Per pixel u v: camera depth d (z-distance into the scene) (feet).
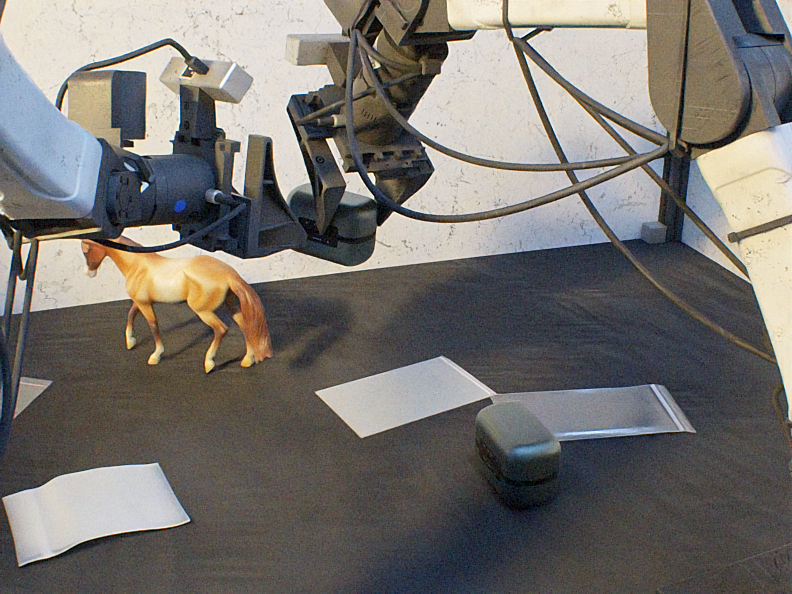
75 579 2.087
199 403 2.908
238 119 3.537
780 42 1.646
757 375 3.106
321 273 3.937
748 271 1.659
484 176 4.004
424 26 2.095
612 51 3.953
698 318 1.983
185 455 2.625
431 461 2.622
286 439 2.721
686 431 2.767
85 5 3.144
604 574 2.153
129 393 2.957
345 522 2.350
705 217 4.175
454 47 3.708
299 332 3.408
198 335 3.374
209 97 2.248
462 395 2.981
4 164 1.509
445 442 2.717
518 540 2.284
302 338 3.361
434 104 3.786
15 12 3.058
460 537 2.296
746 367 3.163
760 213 1.592
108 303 3.641
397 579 2.143
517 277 3.931
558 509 2.406
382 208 2.757
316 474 2.553
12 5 3.043
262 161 2.273
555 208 4.193
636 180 4.279
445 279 3.902
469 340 3.358
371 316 3.546
